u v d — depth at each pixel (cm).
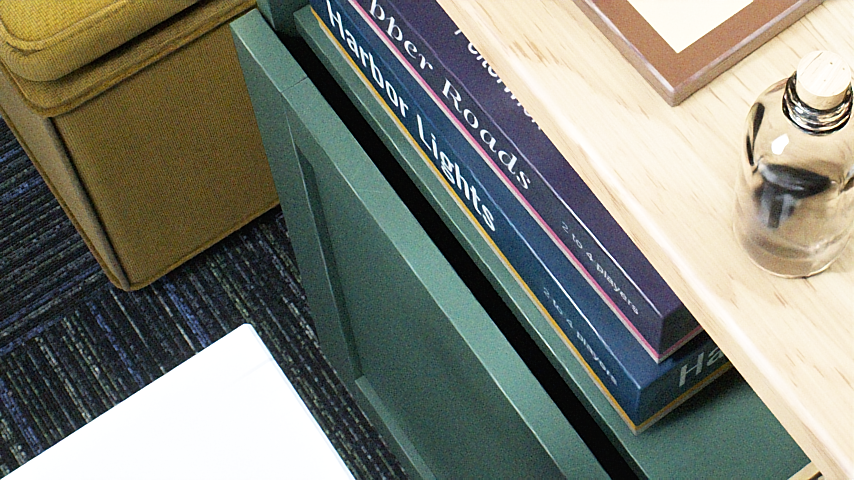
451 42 91.1
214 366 69.9
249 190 153.4
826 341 61.1
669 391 91.6
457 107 92.4
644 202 63.6
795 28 67.2
